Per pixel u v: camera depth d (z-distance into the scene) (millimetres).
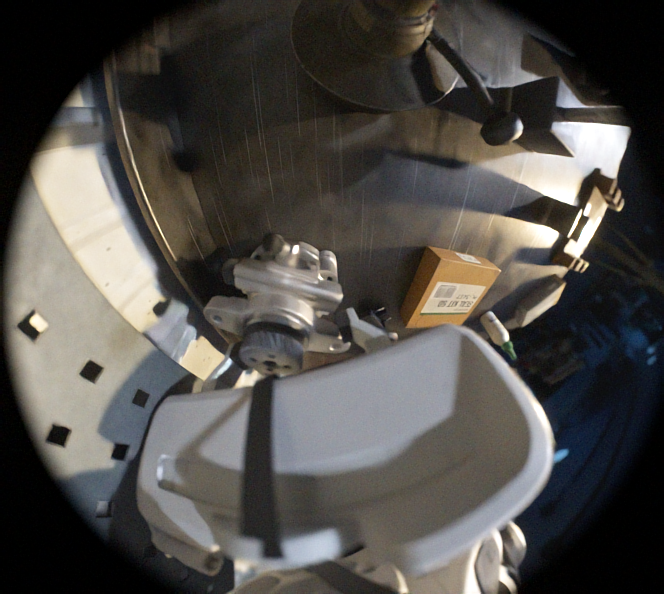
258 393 58
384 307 213
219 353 201
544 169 73
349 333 102
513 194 105
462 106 59
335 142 91
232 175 99
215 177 96
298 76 51
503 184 100
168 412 50
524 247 151
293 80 53
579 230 72
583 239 107
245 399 57
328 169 107
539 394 2299
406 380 53
